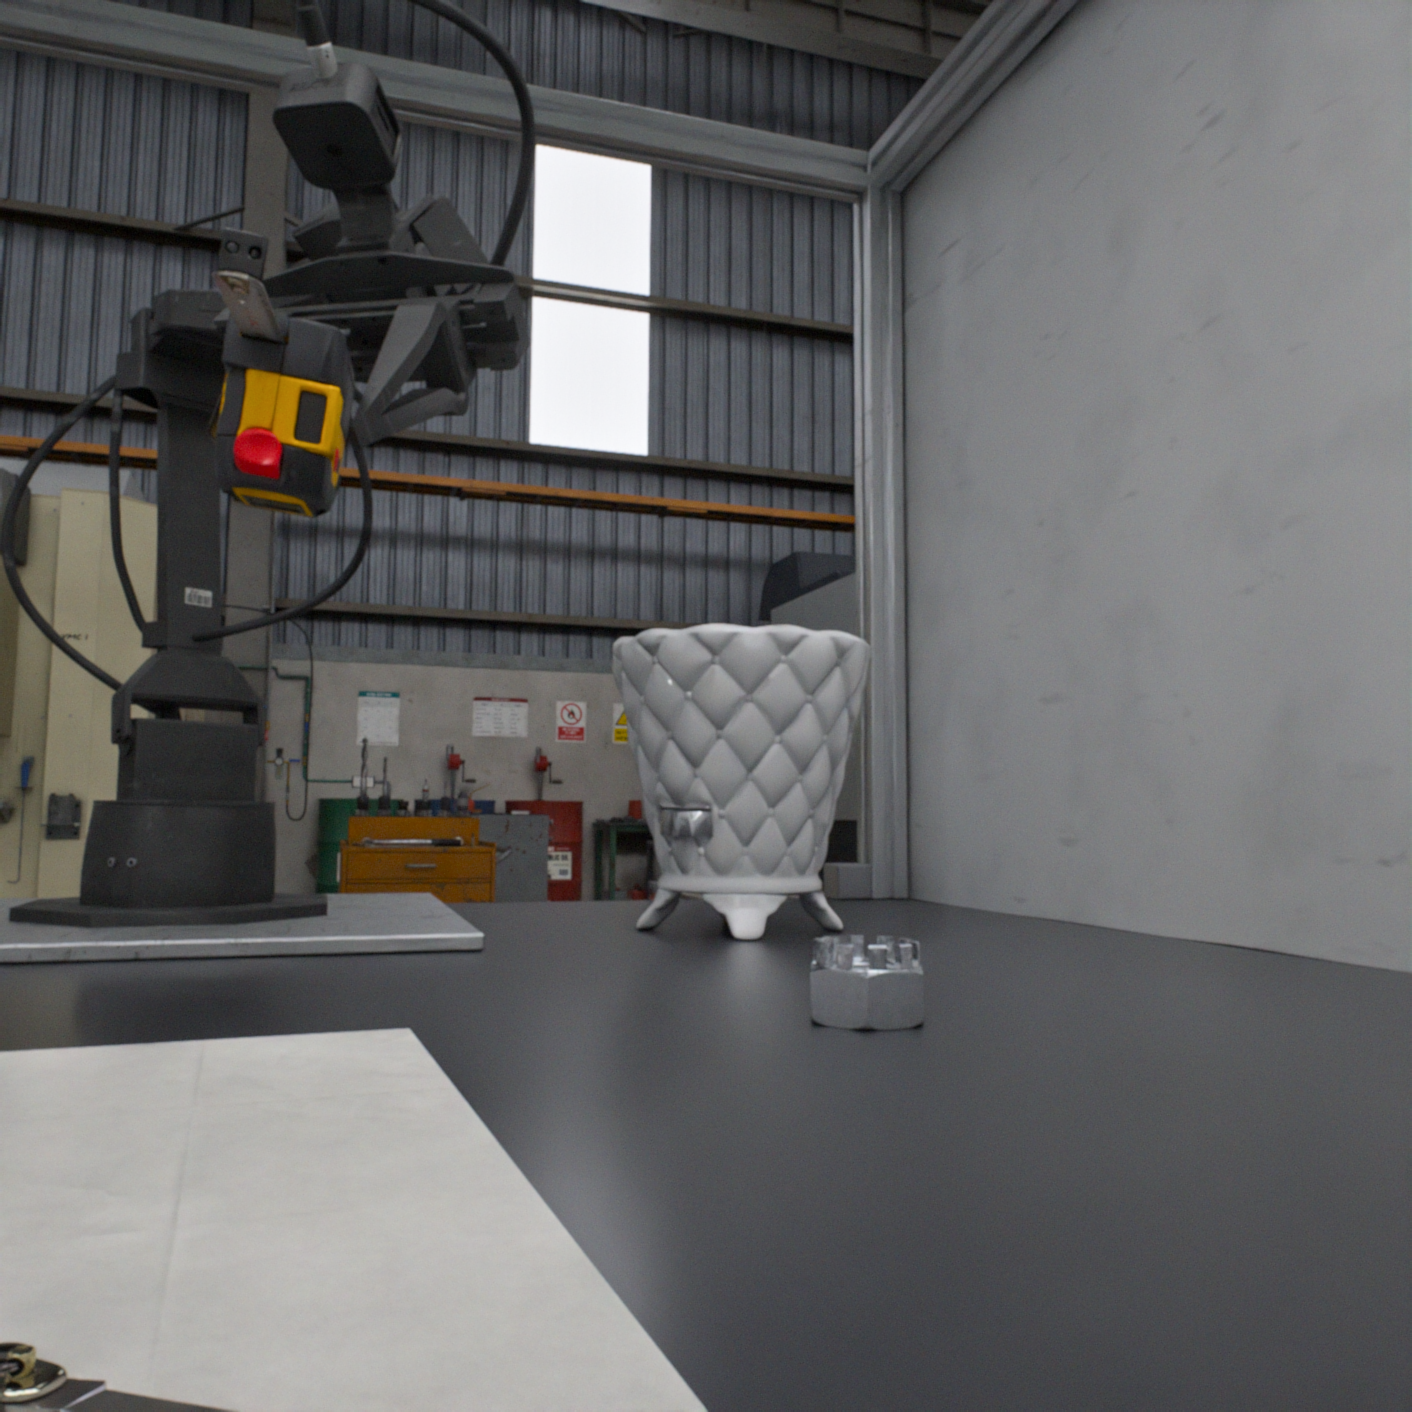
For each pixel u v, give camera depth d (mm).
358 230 576
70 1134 306
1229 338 815
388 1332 191
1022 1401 170
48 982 579
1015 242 1071
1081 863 949
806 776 824
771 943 781
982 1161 289
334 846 7895
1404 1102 353
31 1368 164
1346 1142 308
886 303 1280
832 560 7972
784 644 798
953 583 1154
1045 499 1015
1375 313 695
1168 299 872
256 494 463
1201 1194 265
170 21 1066
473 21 550
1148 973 643
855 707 858
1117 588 915
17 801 4711
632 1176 275
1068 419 988
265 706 7819
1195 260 850
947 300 1187
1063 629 984
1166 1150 300
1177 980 616
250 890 830
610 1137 308
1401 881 664
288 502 469
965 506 1137
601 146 1211
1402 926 662
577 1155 291
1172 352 866
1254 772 779
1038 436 1028
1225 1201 260
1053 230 1019
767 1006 522
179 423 893
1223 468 817
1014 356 1065
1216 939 806
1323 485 725
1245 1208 255
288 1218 244
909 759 1237
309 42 517
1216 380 826
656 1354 184
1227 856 801
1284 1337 192
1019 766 1032
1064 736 977
